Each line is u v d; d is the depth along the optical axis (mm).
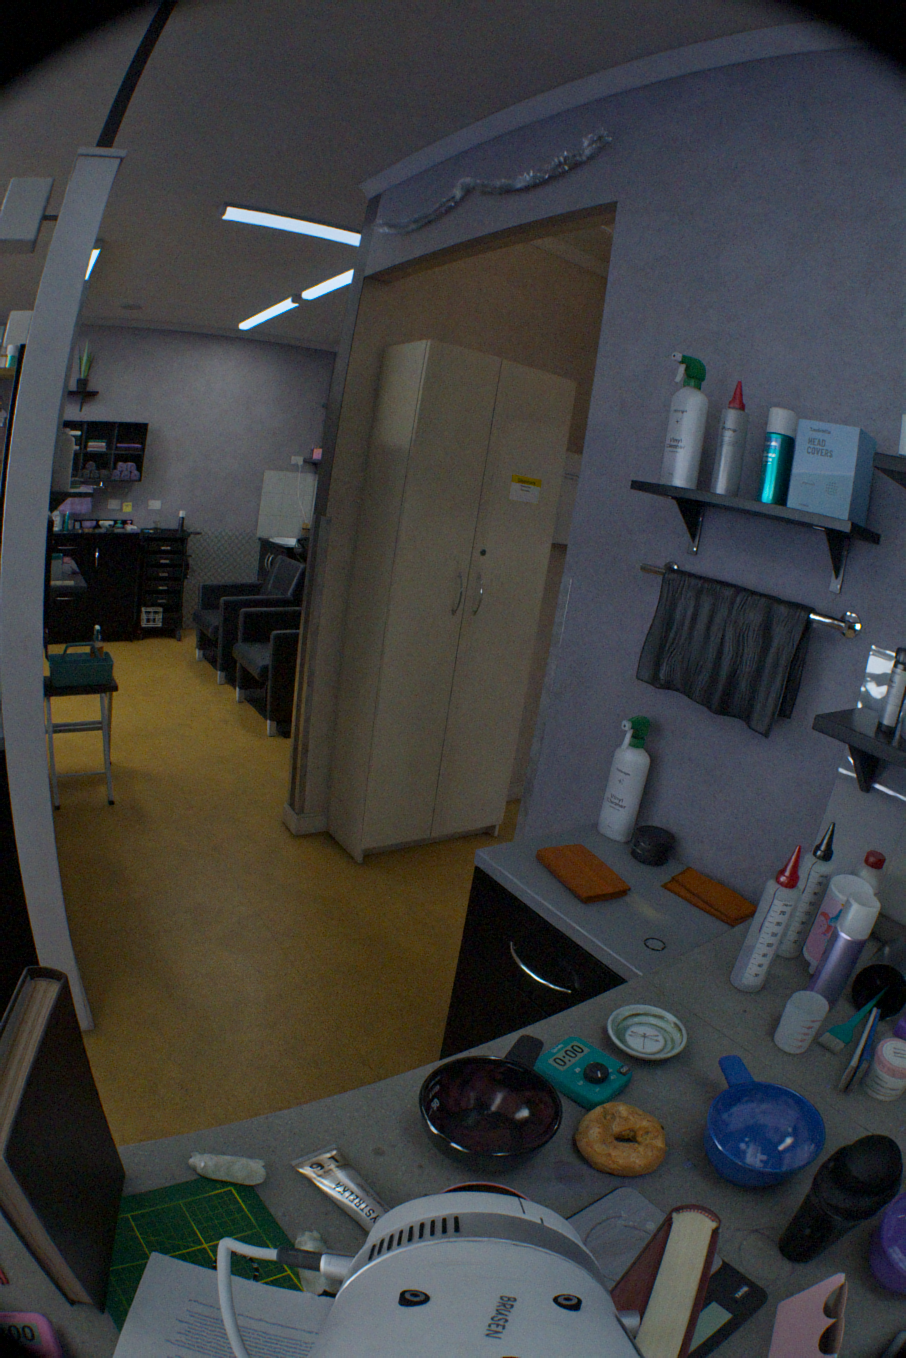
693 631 1224
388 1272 123
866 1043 719
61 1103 332
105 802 2837
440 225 1873
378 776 2678
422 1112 544
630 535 1422
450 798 2929
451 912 2550
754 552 1188
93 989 1753
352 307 2343
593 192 1367
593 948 1073
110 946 1962
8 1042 320
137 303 4144
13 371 1468
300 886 2547
